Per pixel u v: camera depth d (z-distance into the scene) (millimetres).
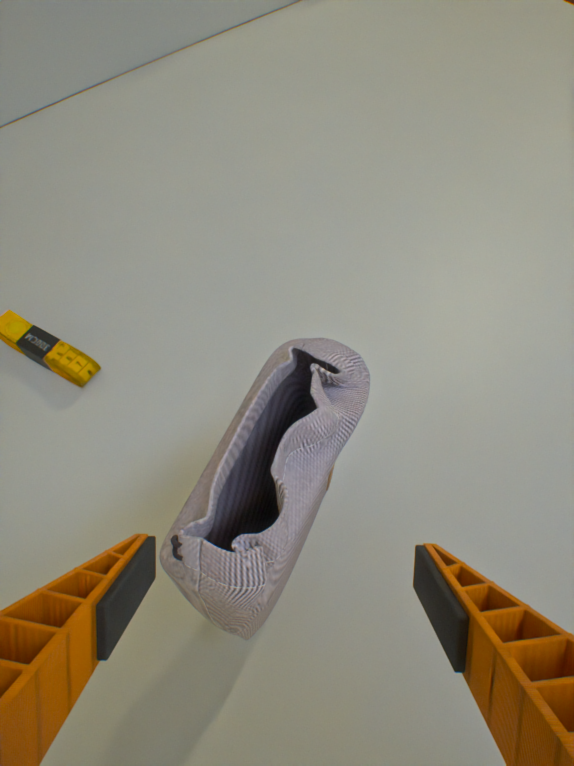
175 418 372
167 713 280
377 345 399
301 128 541
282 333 407
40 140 544
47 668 69
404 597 307
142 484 347
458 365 388
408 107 556
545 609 301
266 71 600
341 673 288
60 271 447
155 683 287
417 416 368
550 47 615
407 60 605
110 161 522
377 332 405
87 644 83
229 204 484
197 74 600
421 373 385
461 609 88
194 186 499
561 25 643
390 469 348
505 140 524
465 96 565
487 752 267
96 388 386
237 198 488
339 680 286
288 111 557
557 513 330
